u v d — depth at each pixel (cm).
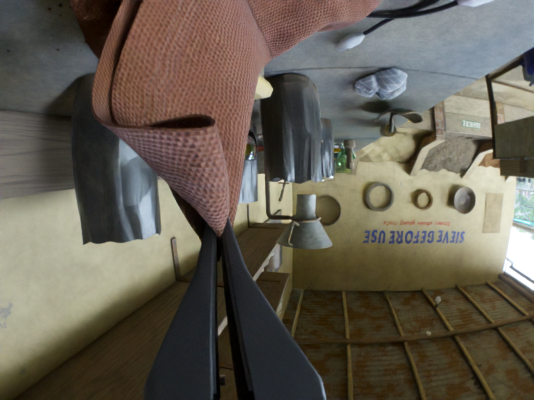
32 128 27.1
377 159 304.7
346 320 283.5
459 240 296.5
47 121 29.8
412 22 13.9
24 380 23.3
